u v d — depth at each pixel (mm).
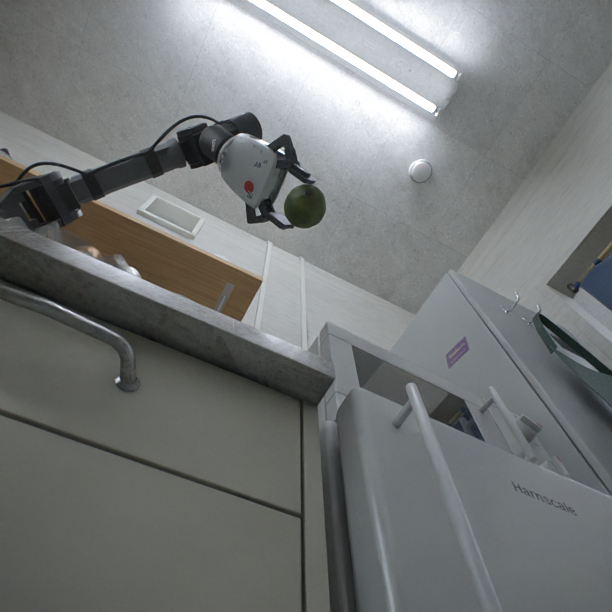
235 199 2298
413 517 387
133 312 452
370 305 2380
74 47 1997
